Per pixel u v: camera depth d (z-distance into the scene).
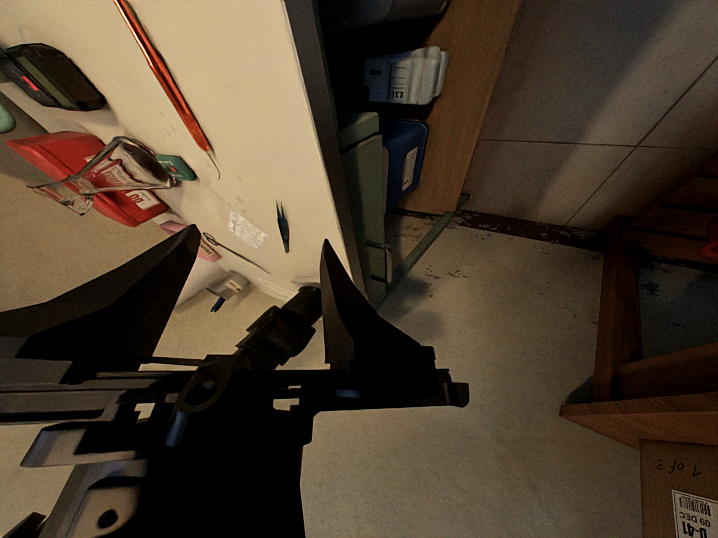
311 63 0.133
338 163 0.190
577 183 0.721
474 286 0.687
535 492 0.375
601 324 0.514
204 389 0.064
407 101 0.543
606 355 0.449
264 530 0.054
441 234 0.880
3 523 0.411
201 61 0.155
